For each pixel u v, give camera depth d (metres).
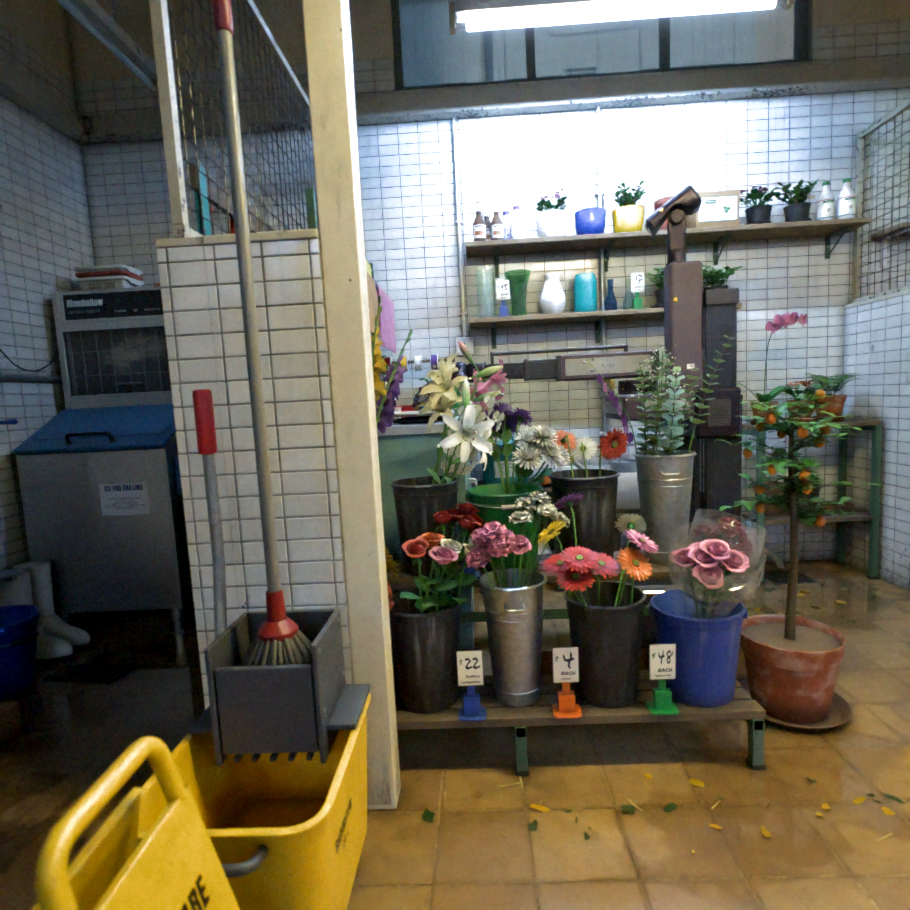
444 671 1.468
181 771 1.003
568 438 1.842
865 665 1.912
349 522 1.275
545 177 2.877
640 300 2.738
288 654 1.061
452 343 2.984
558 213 2.718
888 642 2.068
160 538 2.384
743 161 2.839
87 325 2.614
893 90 2.781
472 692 1.450
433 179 2.896
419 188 2.903
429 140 2.875
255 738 1.032
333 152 1.187
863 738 1.526
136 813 0.666
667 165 2.853
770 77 2.723
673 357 1.962
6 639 1.955
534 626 1.460
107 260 2.993
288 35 2.840
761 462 2.676
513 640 1.452
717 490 1.999
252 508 1.268
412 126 2.870
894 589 2.577
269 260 1.206
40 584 2.324
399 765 1.513
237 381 1.237
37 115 2.626
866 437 2.783
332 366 1.237
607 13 2.174
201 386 1.241
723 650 1.409
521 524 1.513
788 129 2.816
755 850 1.179
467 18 2.215
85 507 2.380
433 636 1.438
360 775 1.096
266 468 1.057
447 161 2.884
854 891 1.073
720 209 2.670
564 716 1.421
